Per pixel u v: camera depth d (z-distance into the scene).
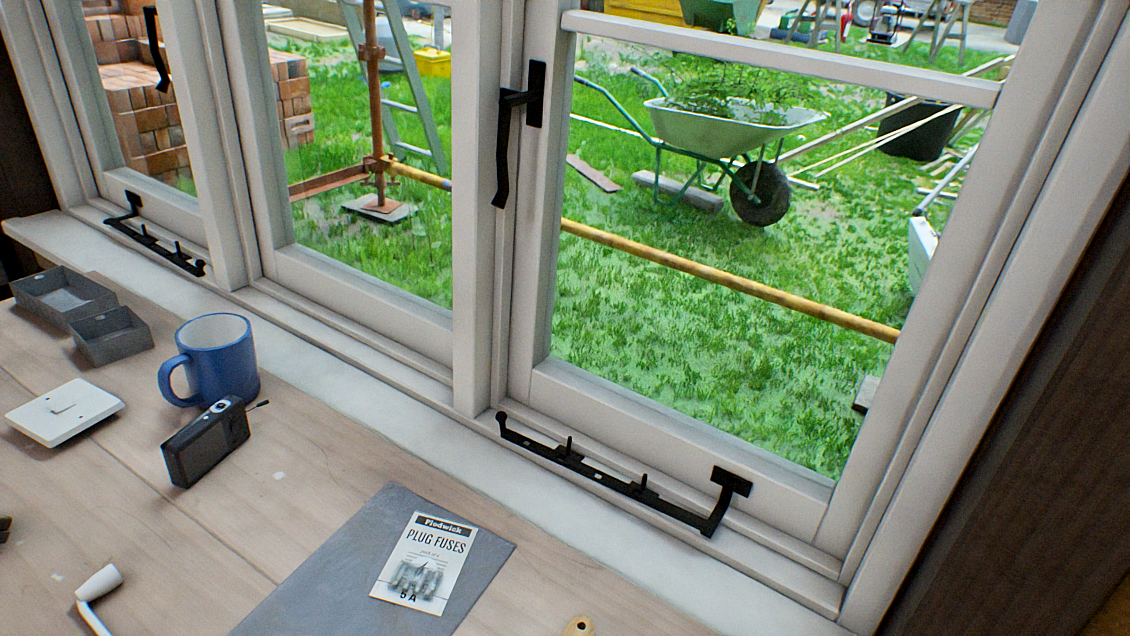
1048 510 0.434
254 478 0.720
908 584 0.603
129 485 0.698
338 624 0.583
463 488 0.732
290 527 0.669
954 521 0.514
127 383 0.835
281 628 0.575
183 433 0.687
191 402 0.774
